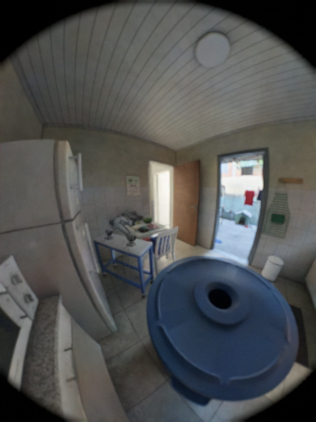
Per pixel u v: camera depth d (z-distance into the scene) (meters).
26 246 0.274
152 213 3.931
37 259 0.308
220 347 0.160
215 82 0.526
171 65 0.426
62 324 0.245
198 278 0.468
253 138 1.076
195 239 2.316
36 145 0.239
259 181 3.271
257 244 1.323
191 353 0.163
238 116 0.914
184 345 0.188
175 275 0.506
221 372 0.096
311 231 0.625
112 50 0.257
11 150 0.175
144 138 1.831
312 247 0.604
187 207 2.380
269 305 0.225
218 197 1.842
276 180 0.974
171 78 0.565
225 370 0.097
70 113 0.816
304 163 0.589
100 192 1.601
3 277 0.123
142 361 0.439
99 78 0.485
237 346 0.146
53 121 0.824
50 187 0.319
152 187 3.710
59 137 1.000
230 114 0.926
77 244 0.430
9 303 0.108
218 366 0.112
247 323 0.200
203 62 0.345
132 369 0.373
